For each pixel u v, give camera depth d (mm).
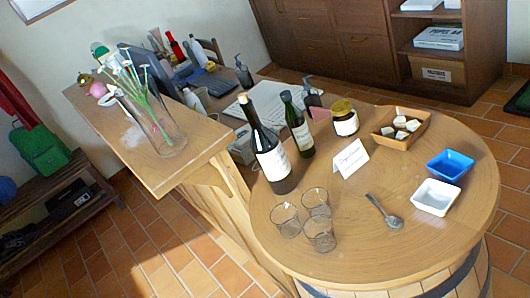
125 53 1971
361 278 727
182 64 2593
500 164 1930
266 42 3631
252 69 3691
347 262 765
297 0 2889
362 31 2566
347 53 2837
